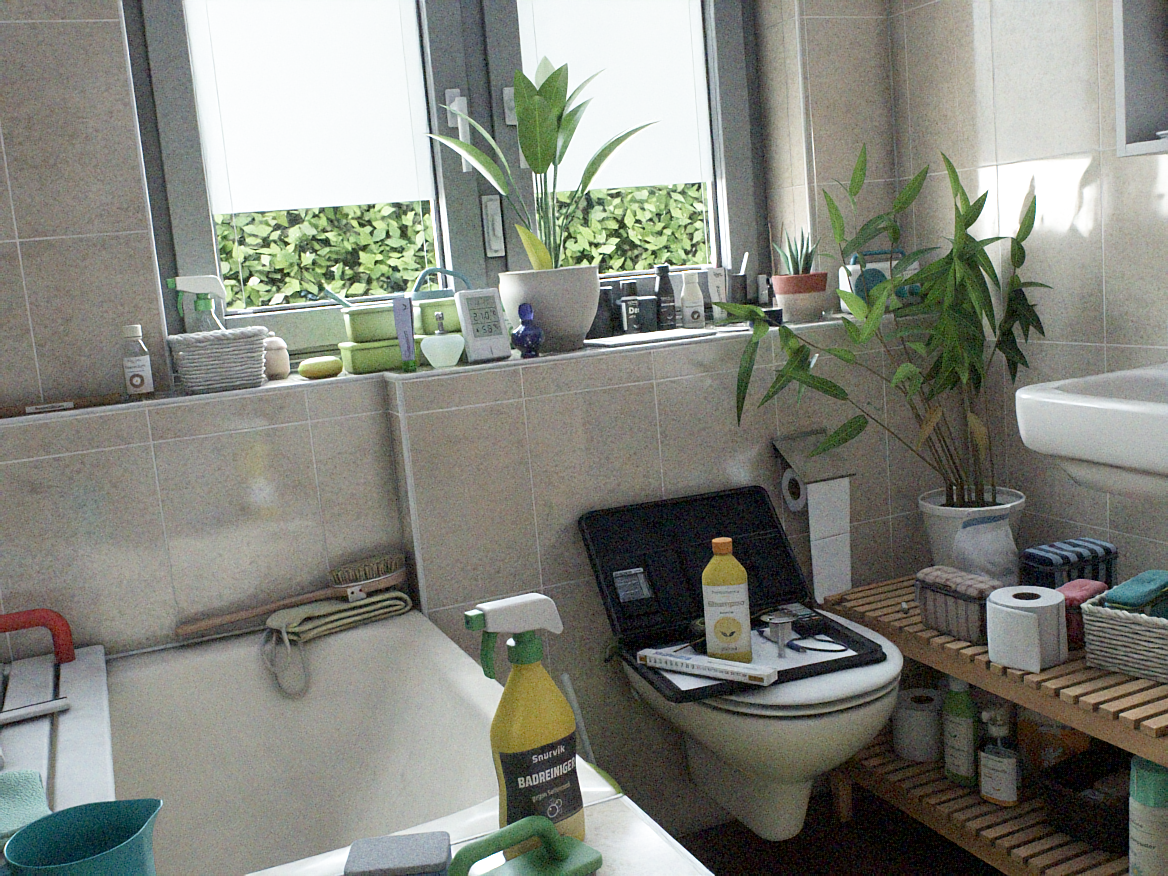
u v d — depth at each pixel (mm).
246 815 1840
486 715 1517
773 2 2449
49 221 1873
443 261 2328
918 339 2345
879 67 2474
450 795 1502
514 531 2041
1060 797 1816
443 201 2283
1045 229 2155
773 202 2559
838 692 1729
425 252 2298
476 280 2318
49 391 1901
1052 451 1685
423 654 1789
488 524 2020
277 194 2188
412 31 2254
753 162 2559
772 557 2081
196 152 2084
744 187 2536
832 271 2482
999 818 1898
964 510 2075
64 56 1855
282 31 2159
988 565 1949
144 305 1945
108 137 1895
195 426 1894
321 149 2211
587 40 2399
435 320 2074
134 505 1870
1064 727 1958
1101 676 1703
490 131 2314
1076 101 2046
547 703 1114
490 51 2278
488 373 1990
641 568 2024
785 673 1771
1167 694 1611
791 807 1937
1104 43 1973
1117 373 1825
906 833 2179
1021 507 2097
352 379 1987
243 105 2146
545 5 2355
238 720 1854
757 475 2227
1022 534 2324
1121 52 1779
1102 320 2064
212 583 1932
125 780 1790
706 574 1807
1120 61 1783
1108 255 2031
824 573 2184
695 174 2532
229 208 2156
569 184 2418
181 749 1822
